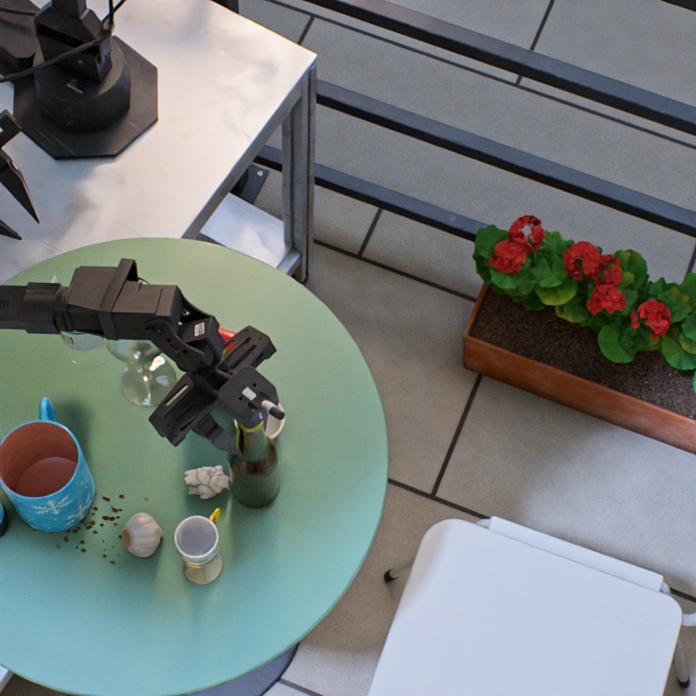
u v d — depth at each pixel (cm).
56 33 184.4
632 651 188.1
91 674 156.7
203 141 194.7
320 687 230.8
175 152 193.8
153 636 158.8
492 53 203.9
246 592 161.3
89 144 192.8
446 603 190.0
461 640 187.9
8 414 169.5
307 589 161.7
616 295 227.2
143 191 191.0
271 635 159.3
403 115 229.2
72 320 137.9
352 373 173.3
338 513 165.7
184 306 140.4
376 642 234.2
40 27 184.9
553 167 226.0
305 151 220.0
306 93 205.9
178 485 166.4
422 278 263.6
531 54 203.9
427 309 260.8
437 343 258.0
